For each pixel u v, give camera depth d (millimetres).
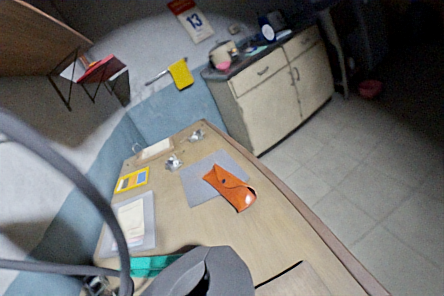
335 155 409
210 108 1392
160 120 1538
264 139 900
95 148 679
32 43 354
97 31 1385
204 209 287
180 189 396
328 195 336
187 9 1130
